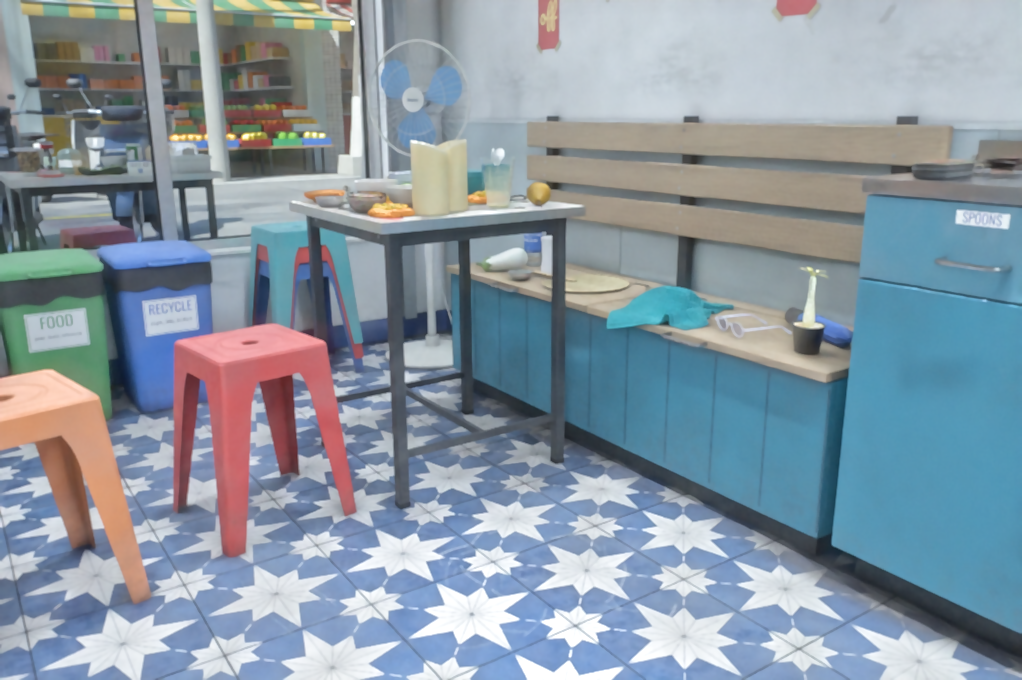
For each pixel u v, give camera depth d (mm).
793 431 1894
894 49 1975
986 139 1832
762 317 2260
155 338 2830
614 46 2751
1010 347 1441
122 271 2723
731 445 2056
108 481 1694
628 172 2702
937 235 1517
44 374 1805
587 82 2887
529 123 3099
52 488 1914
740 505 2102
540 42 3064
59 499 1932
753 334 2089
